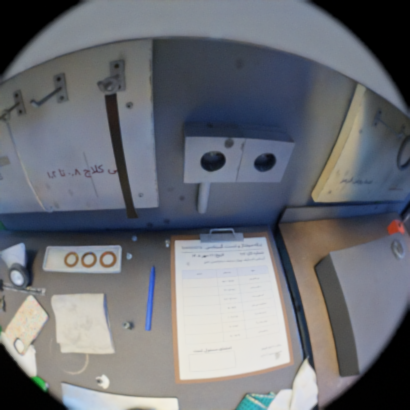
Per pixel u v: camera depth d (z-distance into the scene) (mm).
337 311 336
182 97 288
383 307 290
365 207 535
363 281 340
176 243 476
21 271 337
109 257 441
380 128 288
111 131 235
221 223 532
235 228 517
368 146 327
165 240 455
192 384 285
